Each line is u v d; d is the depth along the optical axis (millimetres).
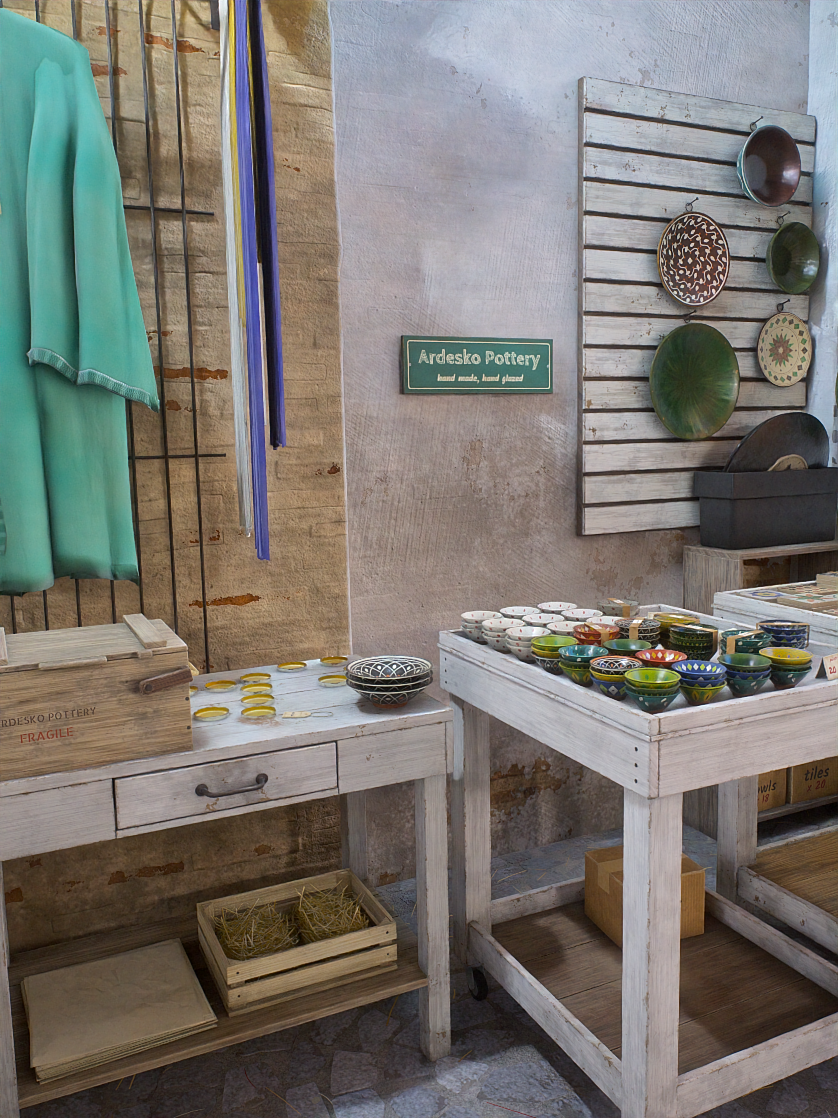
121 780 1495
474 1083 1775
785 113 2802
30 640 1589
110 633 1632
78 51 1661
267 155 1793
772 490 2702
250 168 1782
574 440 2663
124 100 1902
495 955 1888
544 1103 1720
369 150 2310
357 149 2295
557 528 2670
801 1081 1763
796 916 2002
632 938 1451
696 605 2778
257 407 1839
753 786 2145
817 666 1704
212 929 1818
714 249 2718
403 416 2423
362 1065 1829
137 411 1983
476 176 2442
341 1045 1895
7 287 1653
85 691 1468
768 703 1450
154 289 1970
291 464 2148
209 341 2028
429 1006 1816
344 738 1661
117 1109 1729
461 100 2398
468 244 2453
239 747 1578
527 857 2698
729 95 2762
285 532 2160
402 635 2496
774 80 2824
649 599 2841
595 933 2020
